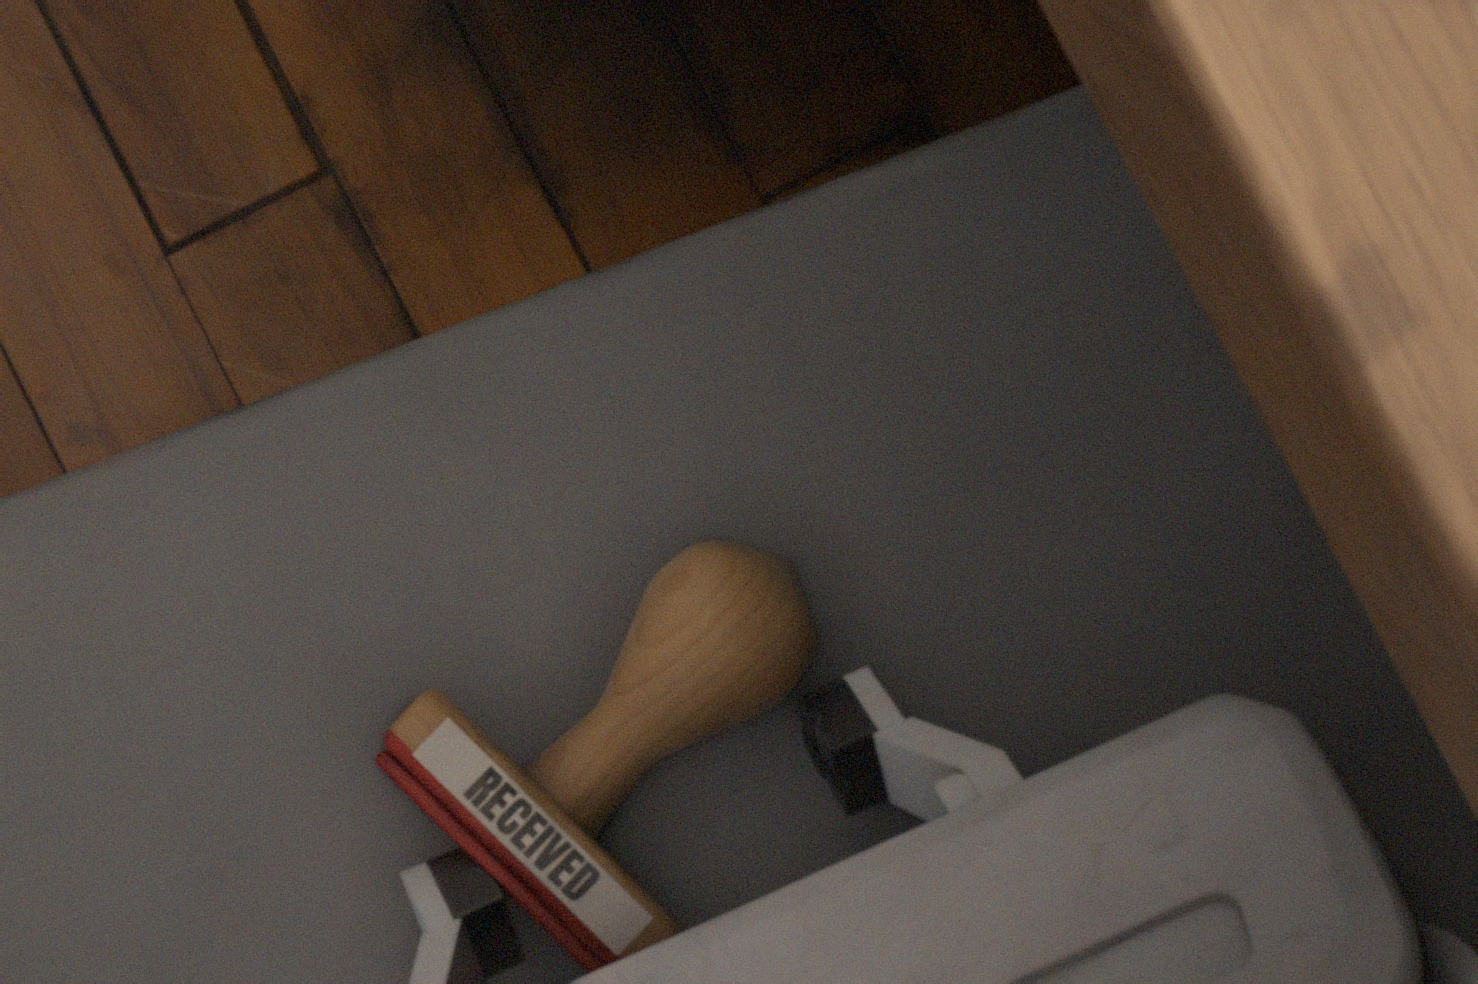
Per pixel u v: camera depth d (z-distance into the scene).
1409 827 0.685
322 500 0.691
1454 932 0.683
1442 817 0.685
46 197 1.157
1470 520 0.400
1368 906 0.592
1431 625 0.414
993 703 0.687
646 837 0.685
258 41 1.162
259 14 1.163
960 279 0.695
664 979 0.618
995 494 0.691
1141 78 0.418
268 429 0.692
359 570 0.690
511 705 0.687
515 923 0.683
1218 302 0.432
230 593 0.689
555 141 1.159
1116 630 0.689
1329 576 0.690
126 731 0.686
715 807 0.685
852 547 0.690
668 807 0.685
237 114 1.160
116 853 0.684
